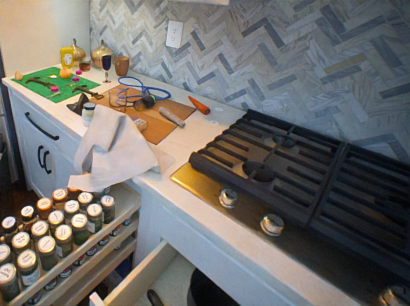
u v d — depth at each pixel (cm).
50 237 67.2
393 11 69.3
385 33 71.7
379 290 47.0
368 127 80.5
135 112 107.3
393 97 74.3
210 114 106.7
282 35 90.1
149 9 129.5
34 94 123.9
